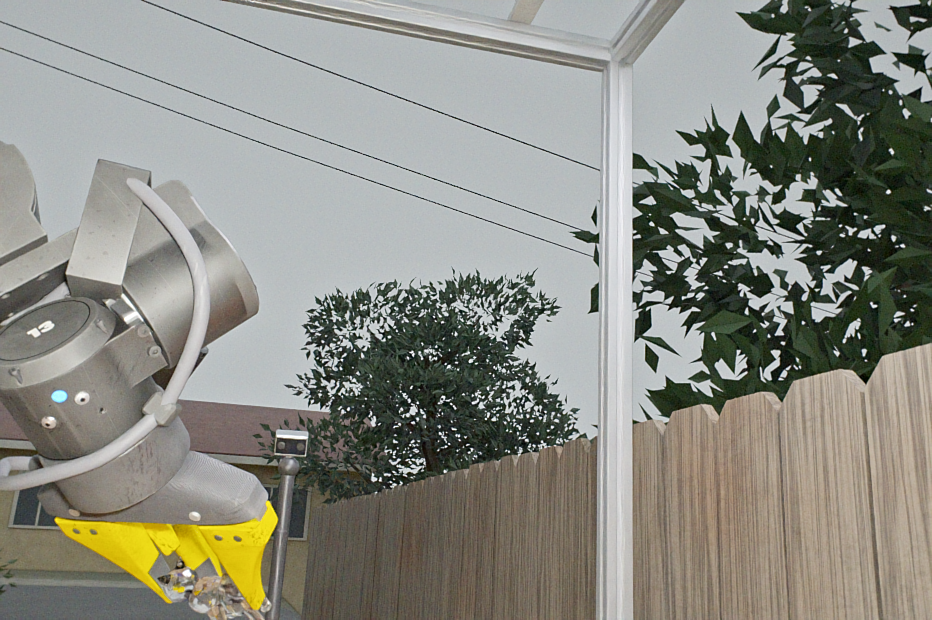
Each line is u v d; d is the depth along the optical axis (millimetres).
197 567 543
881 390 895
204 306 384
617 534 1223
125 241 386
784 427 1045
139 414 395
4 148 368
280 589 1081
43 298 410
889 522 863
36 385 361
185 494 413
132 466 396
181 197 406
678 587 1241
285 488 1110
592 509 1566
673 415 1314
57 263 377
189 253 384
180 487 412
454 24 1358
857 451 919
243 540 430
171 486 413
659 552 1307
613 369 1276
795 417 1026
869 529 889
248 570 450
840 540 928
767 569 1047
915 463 840
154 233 397
